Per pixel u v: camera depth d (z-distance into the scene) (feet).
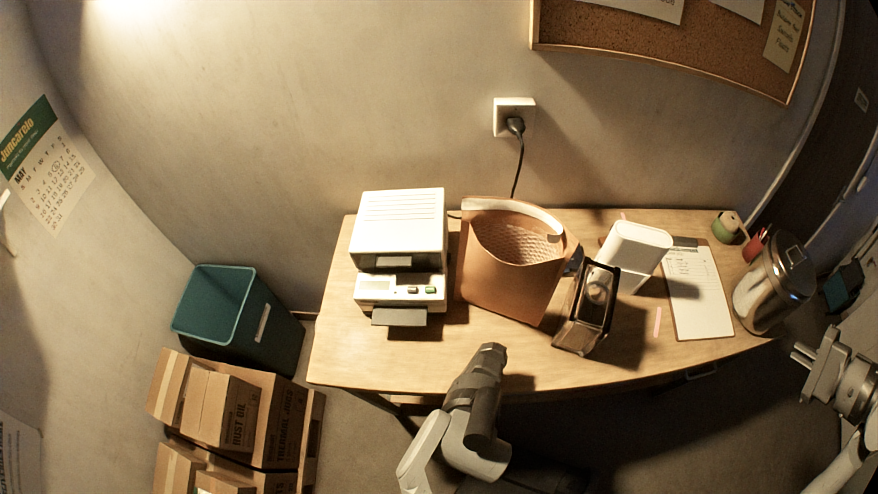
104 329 2.323
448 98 1.982
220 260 3.965
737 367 3.516
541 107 1.965
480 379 1.452
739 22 0.955
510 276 1.545
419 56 1.743
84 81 1.452
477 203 1.539
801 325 3.314
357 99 2.012
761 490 1.758
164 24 1.330
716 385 3.486
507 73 1.791
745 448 2.524
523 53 1.663
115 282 2.606
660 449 3.187
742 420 2.883
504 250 1.773
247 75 1.806
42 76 1.053
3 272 0.869
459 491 3.061
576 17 1.365
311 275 4.072
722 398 3.302
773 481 1.701
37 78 0.985
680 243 2.249
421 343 2.110
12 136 0.851
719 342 1.674
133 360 2.711
